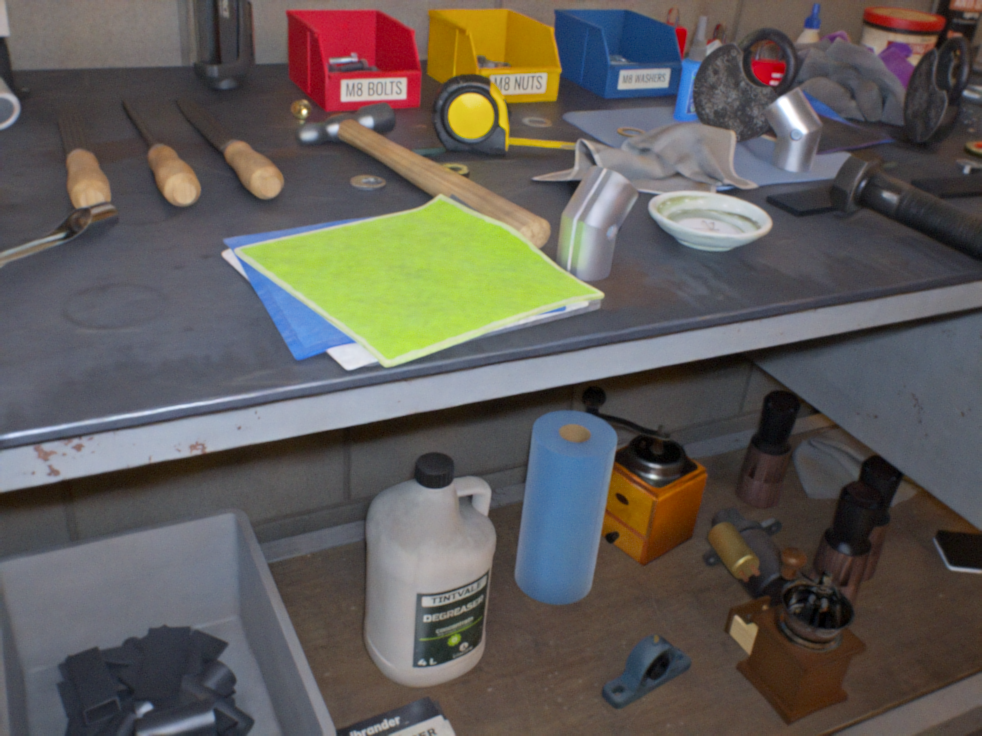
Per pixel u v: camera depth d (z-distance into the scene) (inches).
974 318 46.15
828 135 42.22
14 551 52.64
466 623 48.09
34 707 46.10
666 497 56.65
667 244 30.17
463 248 27.55
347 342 22.50
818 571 56.15
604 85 44.97
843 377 54.26
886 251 31.20
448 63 44.04
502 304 24.65
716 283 27.90
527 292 25.39
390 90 40.31
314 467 58.92
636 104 44.71
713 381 71.36
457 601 46.89
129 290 24.51
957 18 57.38
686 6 54.84
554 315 24.92
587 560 54.27
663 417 70.84
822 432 72.57
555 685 50.09
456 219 29.17
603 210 26.48
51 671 48.01
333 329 22.96
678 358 28.15
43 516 52.39
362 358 22.03
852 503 53.97
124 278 25.07
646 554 58.18
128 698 46.06
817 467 68.61
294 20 41.11
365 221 28.69
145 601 49.09
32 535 52.65
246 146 32.21
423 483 45.58
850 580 55.30
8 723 37.12
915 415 50.18
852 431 54.29
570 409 66.33
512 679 50.20
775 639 48.94
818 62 45.91
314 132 35.23
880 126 44.76
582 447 50.94
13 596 45.59
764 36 37.96
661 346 27.60
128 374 21.09
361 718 47.30
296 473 58.54
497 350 23.39
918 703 51.11
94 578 47.10
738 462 69.12
